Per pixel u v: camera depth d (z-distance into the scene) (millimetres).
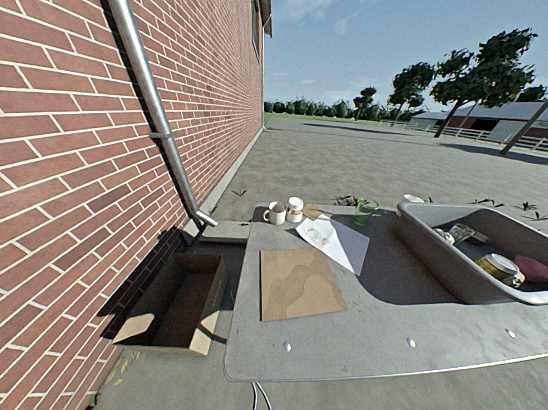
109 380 604
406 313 344
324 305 351
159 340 736
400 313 344
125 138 688
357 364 266
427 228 437
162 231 968
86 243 548
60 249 472
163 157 949
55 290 458
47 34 408
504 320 330
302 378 248
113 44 600
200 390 609
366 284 405
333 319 329
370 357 275
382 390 632
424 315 341
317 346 287
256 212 667
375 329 315
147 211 840
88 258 555
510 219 510
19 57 361
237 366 257
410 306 358
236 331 301
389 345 292
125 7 550
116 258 667
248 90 3840
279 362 265
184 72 1112
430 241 439
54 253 457
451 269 382
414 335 307
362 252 502
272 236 545
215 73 1692
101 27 549
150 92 721
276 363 264
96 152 571
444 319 334
